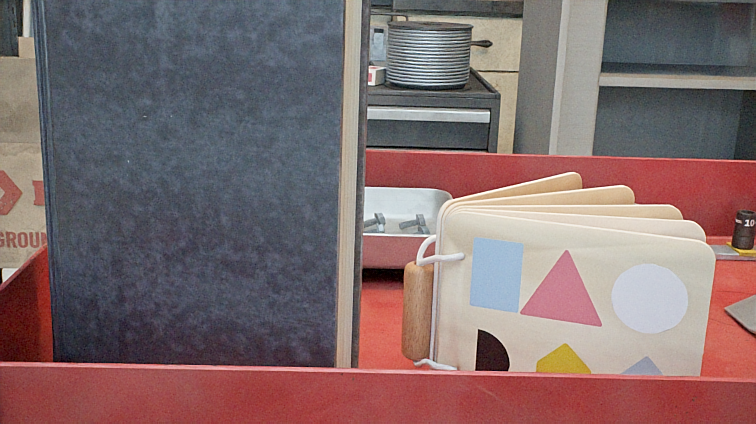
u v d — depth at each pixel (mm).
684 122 2141
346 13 409
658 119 2137
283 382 375
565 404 380
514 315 469
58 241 467
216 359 449
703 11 2075
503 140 3014
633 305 448
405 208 793
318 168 407
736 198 819
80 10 428
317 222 414
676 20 2078
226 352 446
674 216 495
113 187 445
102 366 371
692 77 1853
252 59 405
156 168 434
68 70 438
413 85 2023
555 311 461
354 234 443
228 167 422
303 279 423
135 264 452
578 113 1807
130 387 373
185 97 420
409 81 2020
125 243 451
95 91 436
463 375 376
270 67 403
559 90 1758
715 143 2158
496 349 477
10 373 370
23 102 1542
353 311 454
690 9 2073
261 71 405
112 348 469
